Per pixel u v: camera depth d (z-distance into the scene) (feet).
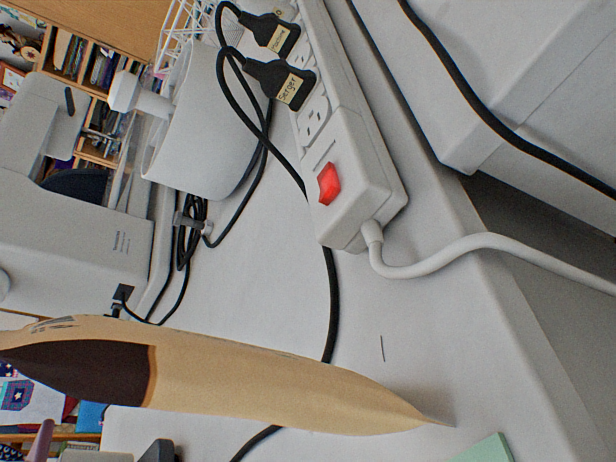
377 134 0.959
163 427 1.694
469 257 0.694
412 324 0.757
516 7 0.755
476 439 0.598
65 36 7.726
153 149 1.857
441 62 0.886
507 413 0.572
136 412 2.077
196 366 0.488
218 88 1.493
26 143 2.420
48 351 0.414
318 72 1.097
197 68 1.472
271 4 1.341
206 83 1.475
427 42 0.945
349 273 0.952
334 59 1.142
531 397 0.551
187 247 1.985
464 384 0.638
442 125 0.832
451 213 0.755
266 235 1.375
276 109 1.612
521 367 0.573
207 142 1.501
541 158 0.780
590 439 0.526
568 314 0.969
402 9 1.040
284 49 1.297
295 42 1.287
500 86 0.737
